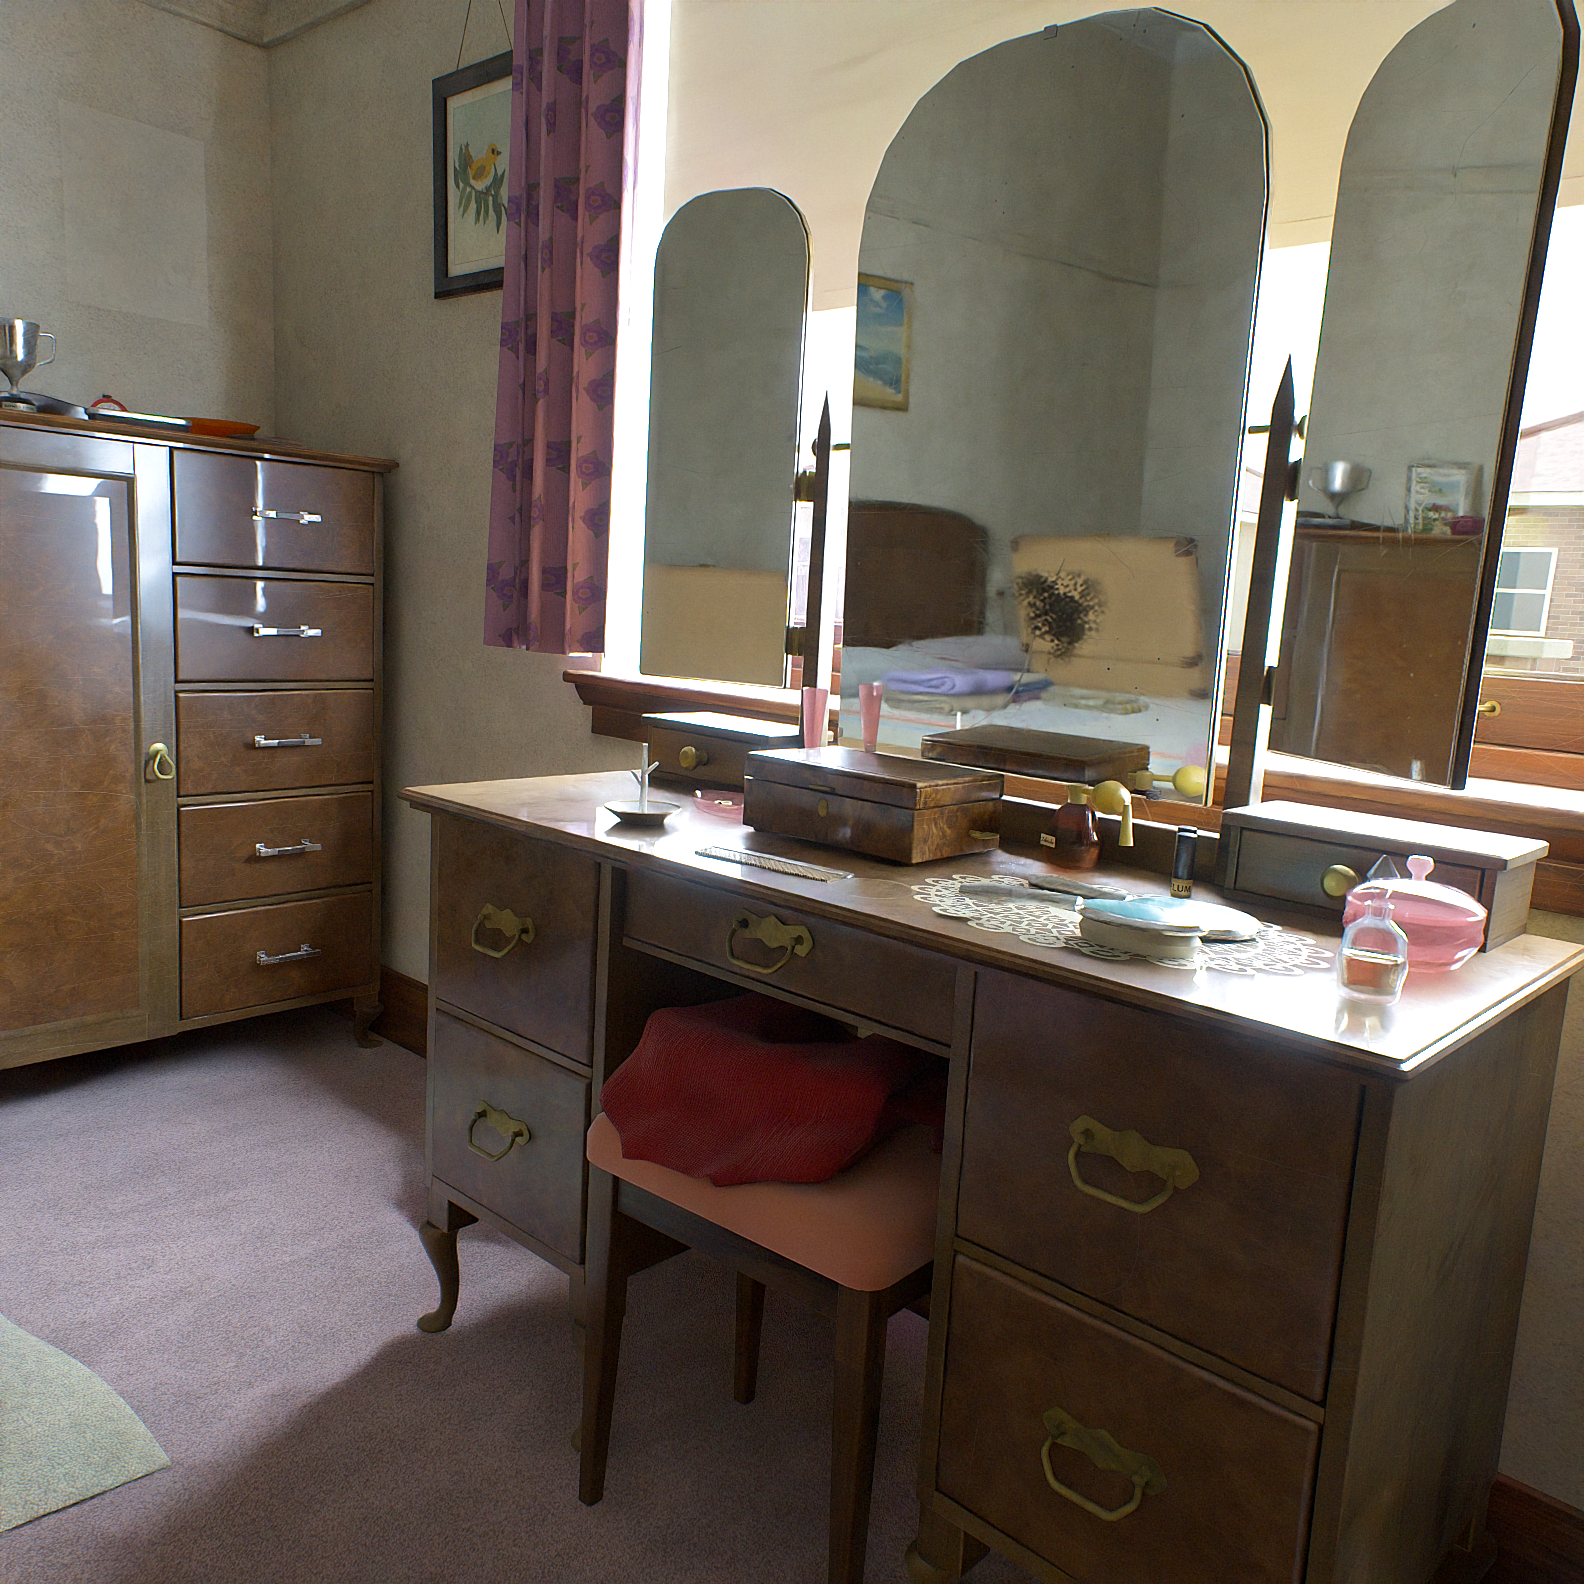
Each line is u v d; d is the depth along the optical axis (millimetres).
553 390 2147
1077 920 1170
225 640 2452
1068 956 1056
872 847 1384
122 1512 1431
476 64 2363
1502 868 1130
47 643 2223
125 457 2267
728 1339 1806
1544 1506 1361
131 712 2340
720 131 2117
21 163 2597
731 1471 1542
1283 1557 973
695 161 2160
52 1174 2175
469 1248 2007
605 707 2274
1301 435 1279
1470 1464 1214
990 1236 1130
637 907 1448
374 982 2794
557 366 2143
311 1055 2748
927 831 1363
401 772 2777
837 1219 1206
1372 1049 874
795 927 1284
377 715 2704
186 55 2780
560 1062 1541
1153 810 1583
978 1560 1214
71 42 2629
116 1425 1554
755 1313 1644
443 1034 1702
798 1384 1715
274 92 2894
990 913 1185
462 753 2616
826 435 1679
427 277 2562
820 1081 1300
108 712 2308
